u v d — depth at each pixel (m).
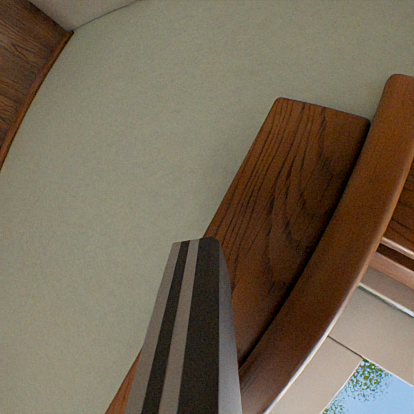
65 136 0.280
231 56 0.160
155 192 0.162
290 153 0.106
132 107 0.208
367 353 0.167
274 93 0.133
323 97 0.116
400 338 0.156
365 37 0.109
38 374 0.197
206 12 0.195
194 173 0.149
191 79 0.175
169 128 0.172
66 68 0.391
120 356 0.144
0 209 0.399
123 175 0.187
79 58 0.363
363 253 0.064
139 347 0.138
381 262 0.102
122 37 0.282
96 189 0.203
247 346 0.094
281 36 0.141
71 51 0.419
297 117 0.108
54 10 0.414
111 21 0.339
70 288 0.192
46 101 0.397
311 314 0.067
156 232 0.153
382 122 0.069
